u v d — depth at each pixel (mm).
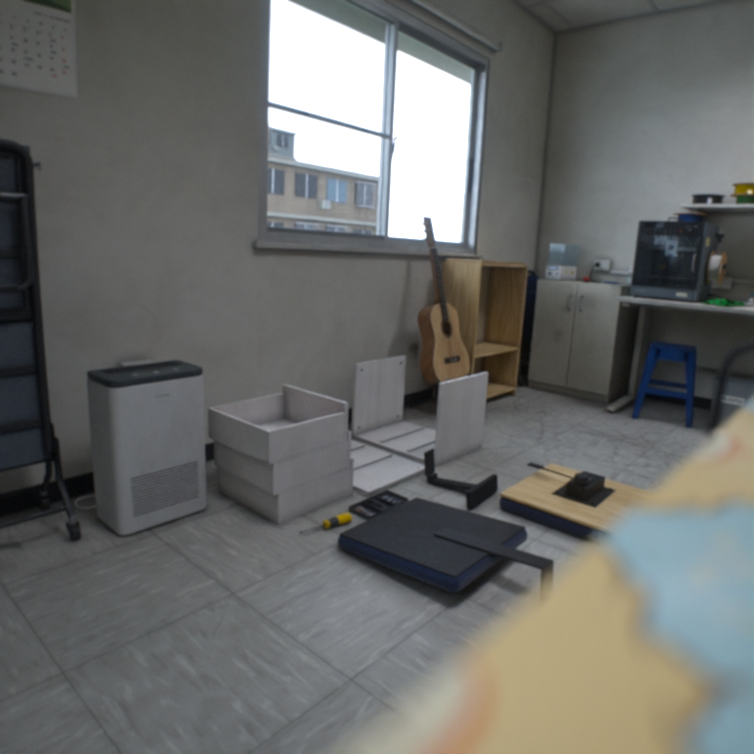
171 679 1177
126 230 1988
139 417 1720
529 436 2984
